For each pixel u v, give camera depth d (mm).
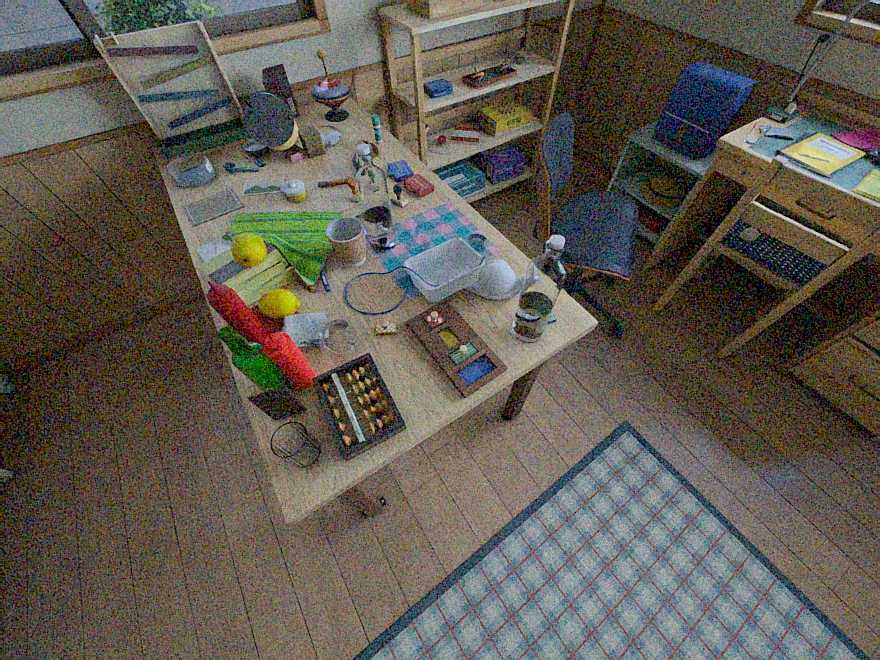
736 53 1659
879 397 1361
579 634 1125
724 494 1357
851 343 1354
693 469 1409
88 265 1520
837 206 1107
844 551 1253
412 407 771
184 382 1627
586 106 2426
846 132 1405
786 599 1173
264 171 1271
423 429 743
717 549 1253
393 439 732
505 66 1718
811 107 1529
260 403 679
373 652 1102
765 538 1276
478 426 1509
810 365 1509
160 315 1842
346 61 1527
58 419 1530
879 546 1261
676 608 1161
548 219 1255
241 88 1391
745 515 1317
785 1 1463
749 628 1132
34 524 1306
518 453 1445
